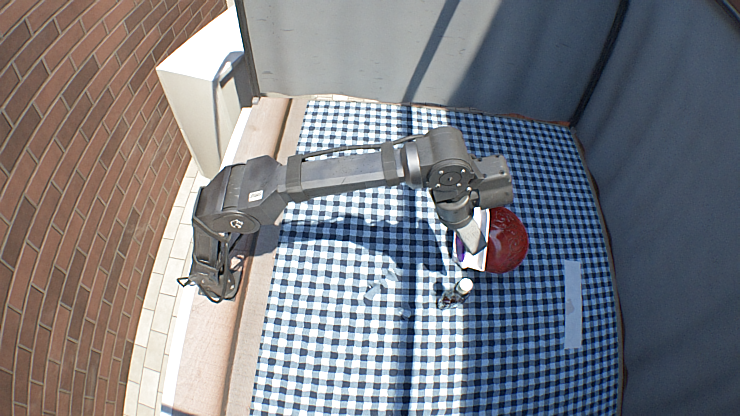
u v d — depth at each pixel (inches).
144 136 58.61
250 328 28.80
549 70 36.94
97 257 45.31
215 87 49.94
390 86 42.98
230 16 61.47
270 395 25.12
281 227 34.81
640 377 19.32
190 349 27.29
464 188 16.46
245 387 25.49
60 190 36.75
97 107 43.69
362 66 41.54
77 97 38.53
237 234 34.41
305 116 43.80
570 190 36.46
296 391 25.40
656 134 23.80
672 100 20.37
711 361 8.71
